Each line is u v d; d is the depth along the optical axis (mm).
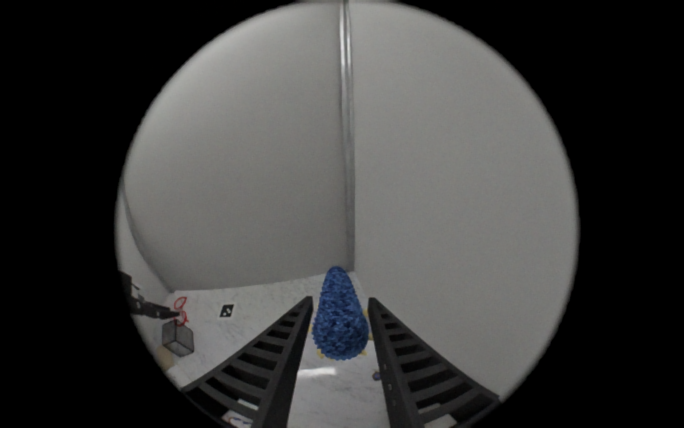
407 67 76
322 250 399
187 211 216
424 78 69
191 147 159
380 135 165
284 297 362
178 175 169
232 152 208
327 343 59
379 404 132
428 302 128
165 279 248
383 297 249
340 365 210
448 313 100
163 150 117
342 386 170
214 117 153
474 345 65
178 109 90
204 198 225
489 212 62
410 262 157
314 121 232
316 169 285
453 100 58
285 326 58
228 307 301
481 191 65
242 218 282
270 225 315
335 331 58
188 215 221
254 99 169
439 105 71
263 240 327
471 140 60
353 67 168
